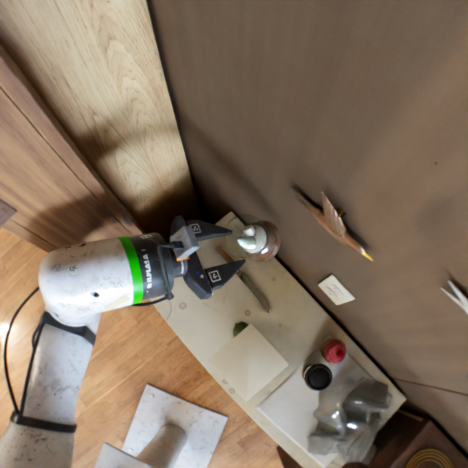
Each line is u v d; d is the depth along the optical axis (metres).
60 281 0.330
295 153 0.411
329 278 0.603
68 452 0.336
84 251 0.368
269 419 0.665
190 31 0.388
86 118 0.502
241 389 0.601
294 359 0.718
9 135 0.253
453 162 0.209
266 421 0.663
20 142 0.270
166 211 1.027
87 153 0.572
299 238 0.609
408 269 0.362
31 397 0.342
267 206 0.635
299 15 0.231
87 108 0.486
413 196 0.277
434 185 0.243
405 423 0.686
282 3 0.234
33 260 1.610
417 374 0.540
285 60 0.293
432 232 0.283
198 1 0.320
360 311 0.592
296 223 0.572
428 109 0.198
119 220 0.545
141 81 0.530
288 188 0.501
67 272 0.339
